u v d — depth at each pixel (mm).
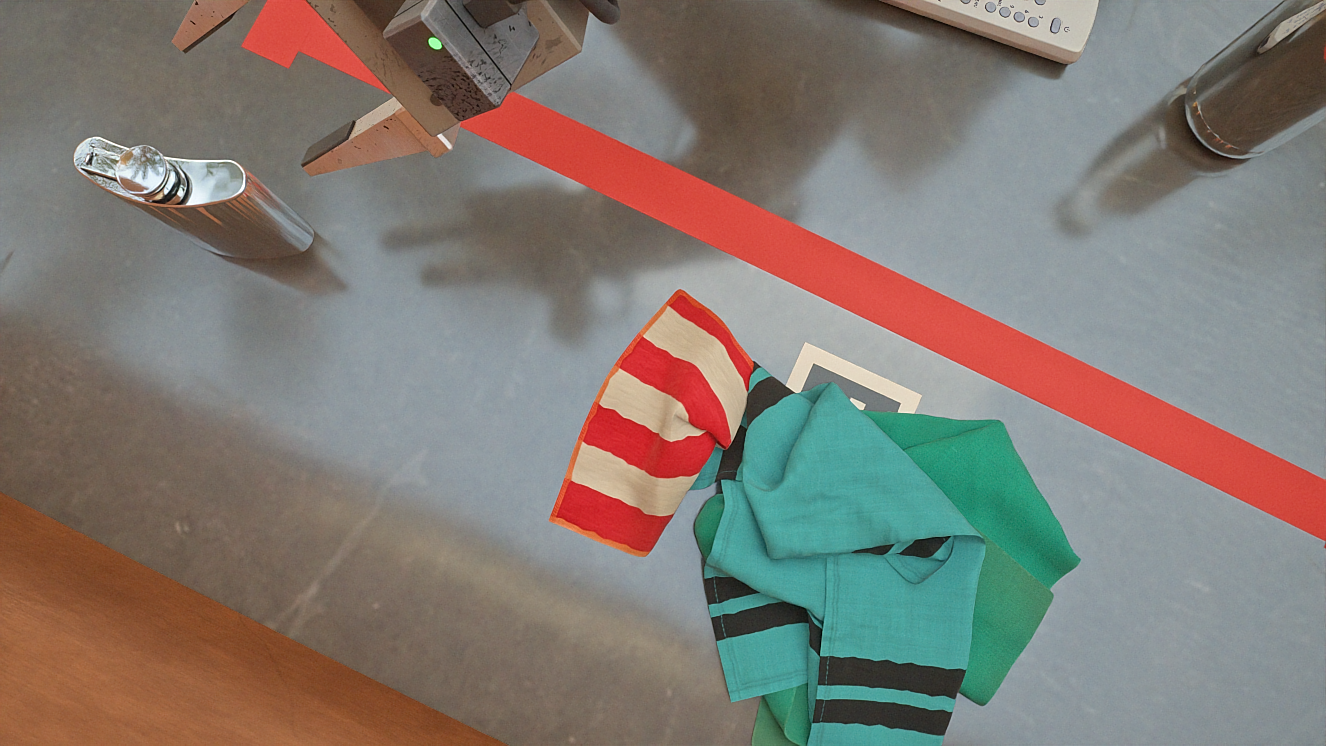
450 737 800
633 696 620
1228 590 632
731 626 621
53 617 659
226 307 646
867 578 621
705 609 627
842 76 670
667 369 636
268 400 639
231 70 666
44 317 644
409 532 630
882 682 614
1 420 636
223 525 629
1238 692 624
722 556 594
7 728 484
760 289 652
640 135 663
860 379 645
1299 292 656
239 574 626
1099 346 650
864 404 643
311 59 667
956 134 666
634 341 645
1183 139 668
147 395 639
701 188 659
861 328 649
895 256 656
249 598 624
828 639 607
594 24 673
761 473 612
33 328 643
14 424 635
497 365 644
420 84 452
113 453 634
